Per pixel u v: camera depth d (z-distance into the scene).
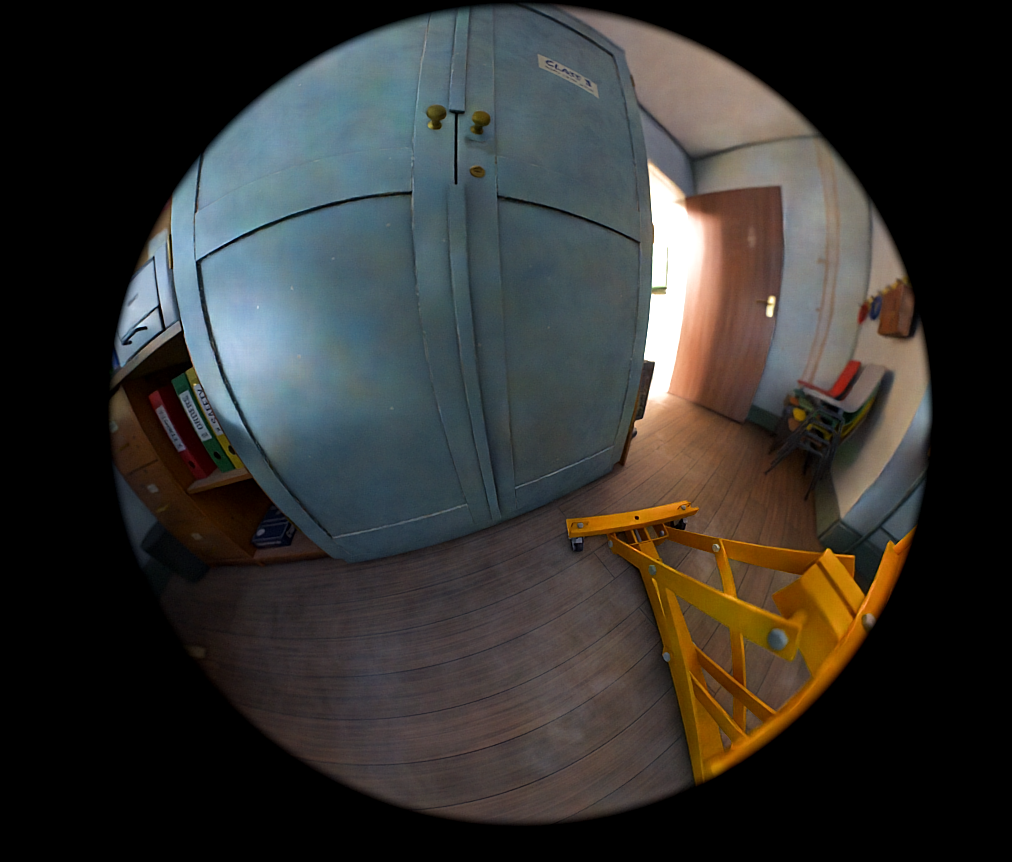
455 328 0.327
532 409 0.489
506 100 0.121
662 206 1.194
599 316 0.456
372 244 0.206
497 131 0.165
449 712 0.147
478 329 0.346
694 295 1.205
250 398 0.184
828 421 0.333
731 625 0.090
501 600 0.424
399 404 0.344
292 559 0.374
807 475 0.503
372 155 0.119
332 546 0.374
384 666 0.211
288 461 0.261
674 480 0.766
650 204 0.348
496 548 0.579
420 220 0.216
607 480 0.828
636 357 0.578
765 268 0.609
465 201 0.227
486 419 0.436
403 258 0.241
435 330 0.314
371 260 0.218
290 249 0.139
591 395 0.562
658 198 1.175
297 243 0.141
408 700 0.152
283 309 0.174
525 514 0.703
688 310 1.306
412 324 0.297
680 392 1.615
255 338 0.160
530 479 0.602
